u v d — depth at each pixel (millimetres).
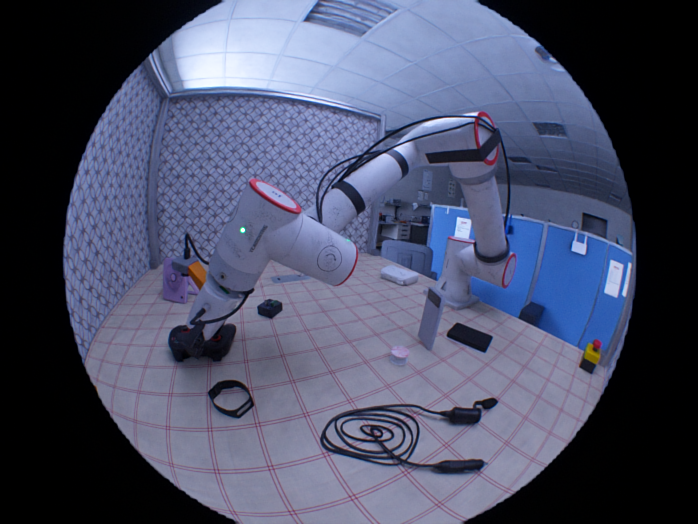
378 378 375
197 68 1284
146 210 711
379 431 256
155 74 332
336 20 990
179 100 650
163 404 211
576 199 4252
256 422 248
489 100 1834
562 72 487
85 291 233
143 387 218
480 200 438
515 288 1821
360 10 870
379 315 622
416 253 1794
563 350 383
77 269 195
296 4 703
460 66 1367
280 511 108
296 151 1033
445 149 392
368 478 178
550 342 437
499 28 538
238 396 289
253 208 230
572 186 3717
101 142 214
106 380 158
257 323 519
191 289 646
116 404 129
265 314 554
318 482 168
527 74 975
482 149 333
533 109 1552
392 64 1616
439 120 392
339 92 2382
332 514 117
